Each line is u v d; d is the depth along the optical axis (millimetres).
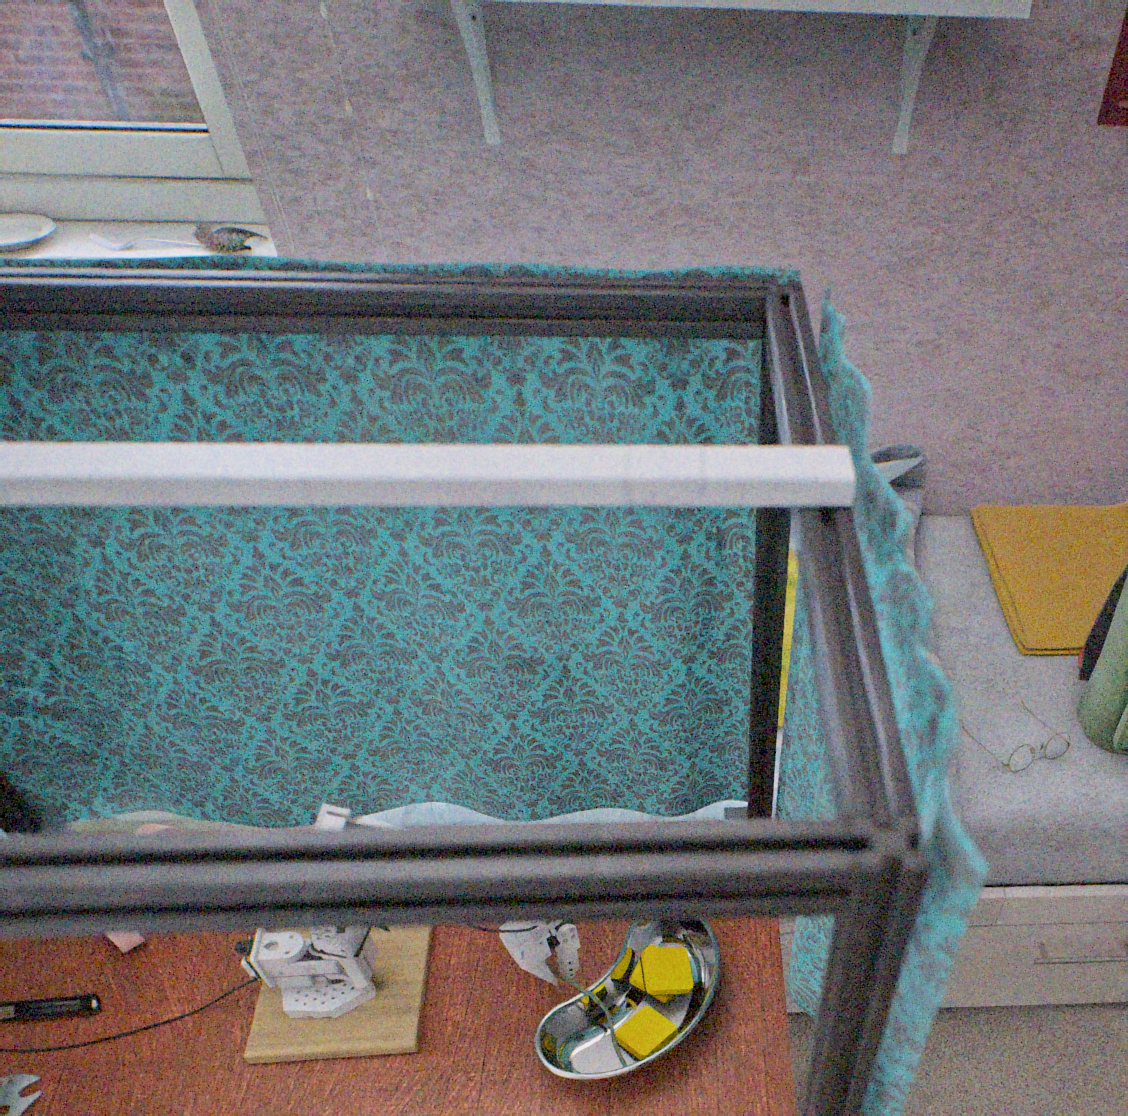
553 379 759
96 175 1599
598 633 960
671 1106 940
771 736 1024
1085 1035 1836
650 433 788
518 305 671
